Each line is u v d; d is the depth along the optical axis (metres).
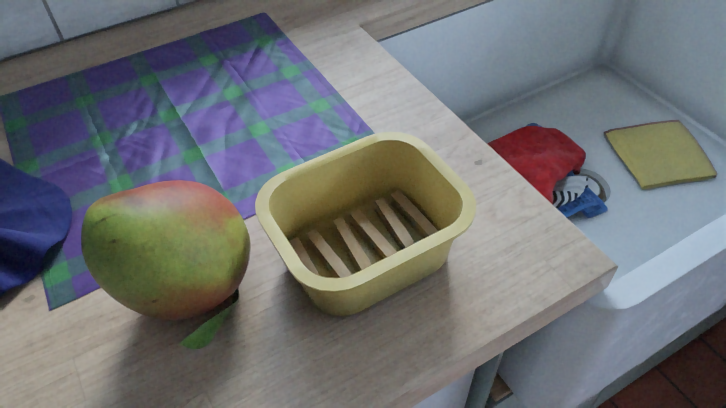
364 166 0.525
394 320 0.478
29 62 0.720
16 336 0.475
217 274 0.423
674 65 1.008
